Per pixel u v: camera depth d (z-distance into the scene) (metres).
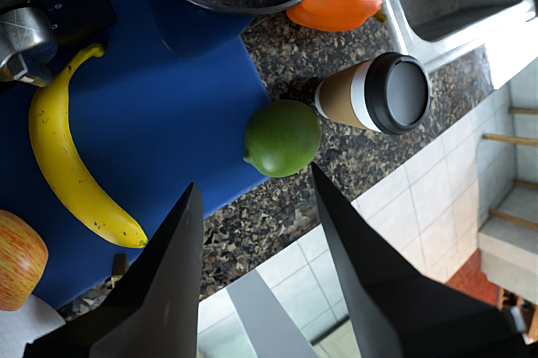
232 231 0.281
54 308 0.225
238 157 0.263
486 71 0.386
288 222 0.302
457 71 0.356
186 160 0.247
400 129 0.196
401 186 1.612
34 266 0.168
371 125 0.210
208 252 0.277
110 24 0.177
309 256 1.468
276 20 0.248
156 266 0.083
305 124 0.217
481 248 2.165
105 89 0.208
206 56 0.232
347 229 0.081
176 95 0.231
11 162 0.188
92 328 0.061
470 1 0.518
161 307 0.082
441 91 0.350
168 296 0.086
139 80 0.216
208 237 0.273
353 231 0.080
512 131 2.075
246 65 0.245
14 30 0.091
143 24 0.206
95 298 0.243
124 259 0.232
